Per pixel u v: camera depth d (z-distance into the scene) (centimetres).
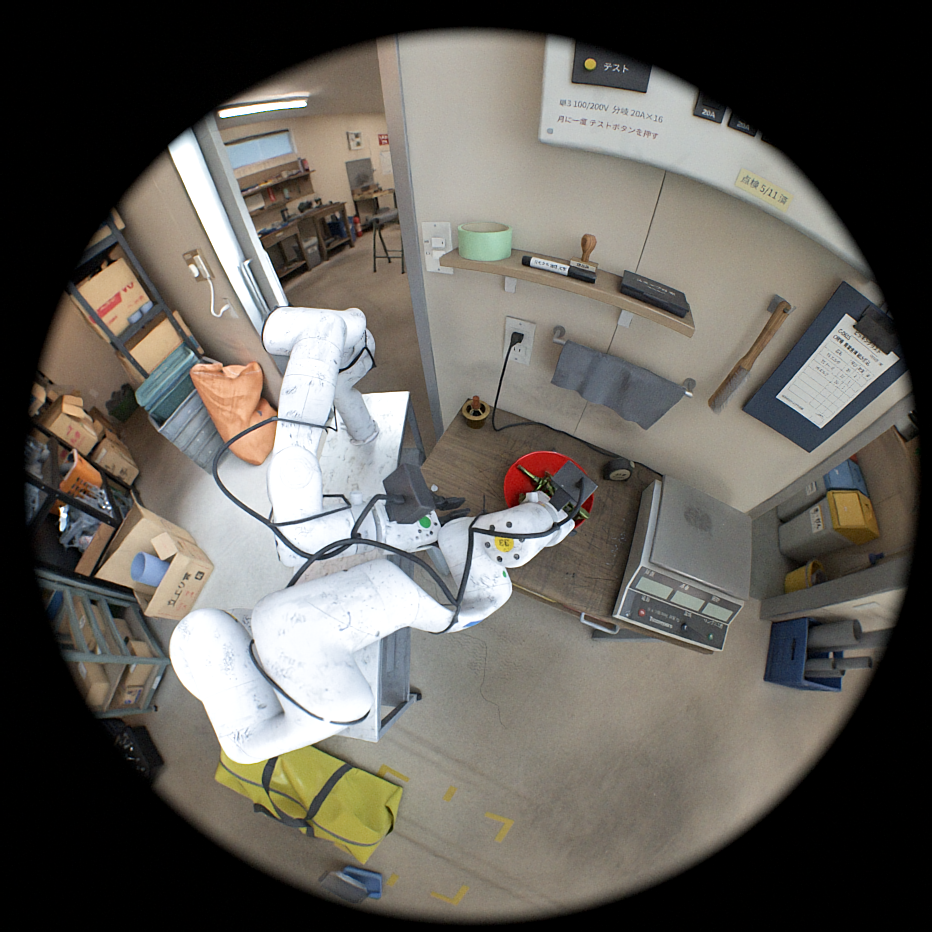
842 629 60.9
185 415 129.6
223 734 14.8
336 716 17.0
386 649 89.6
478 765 89.0
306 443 42.5
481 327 64.9
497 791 81.9
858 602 56.2
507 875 56.6
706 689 96.4
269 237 254.2
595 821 69.4
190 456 143.2
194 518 146.3
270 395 172.1
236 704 16.8
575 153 26.2
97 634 61.8
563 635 118.6
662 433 64.0
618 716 96.7
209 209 56.3
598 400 60.1
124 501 136.1
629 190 27.7
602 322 50.1
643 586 53.8
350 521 35.7
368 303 265.9
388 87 22.0
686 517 55.2
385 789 76.2
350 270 326.3
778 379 34.5
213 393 124.8
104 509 98.1
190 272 80.7
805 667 72.3
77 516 84.1
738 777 66.3
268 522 29.0
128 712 62.7
